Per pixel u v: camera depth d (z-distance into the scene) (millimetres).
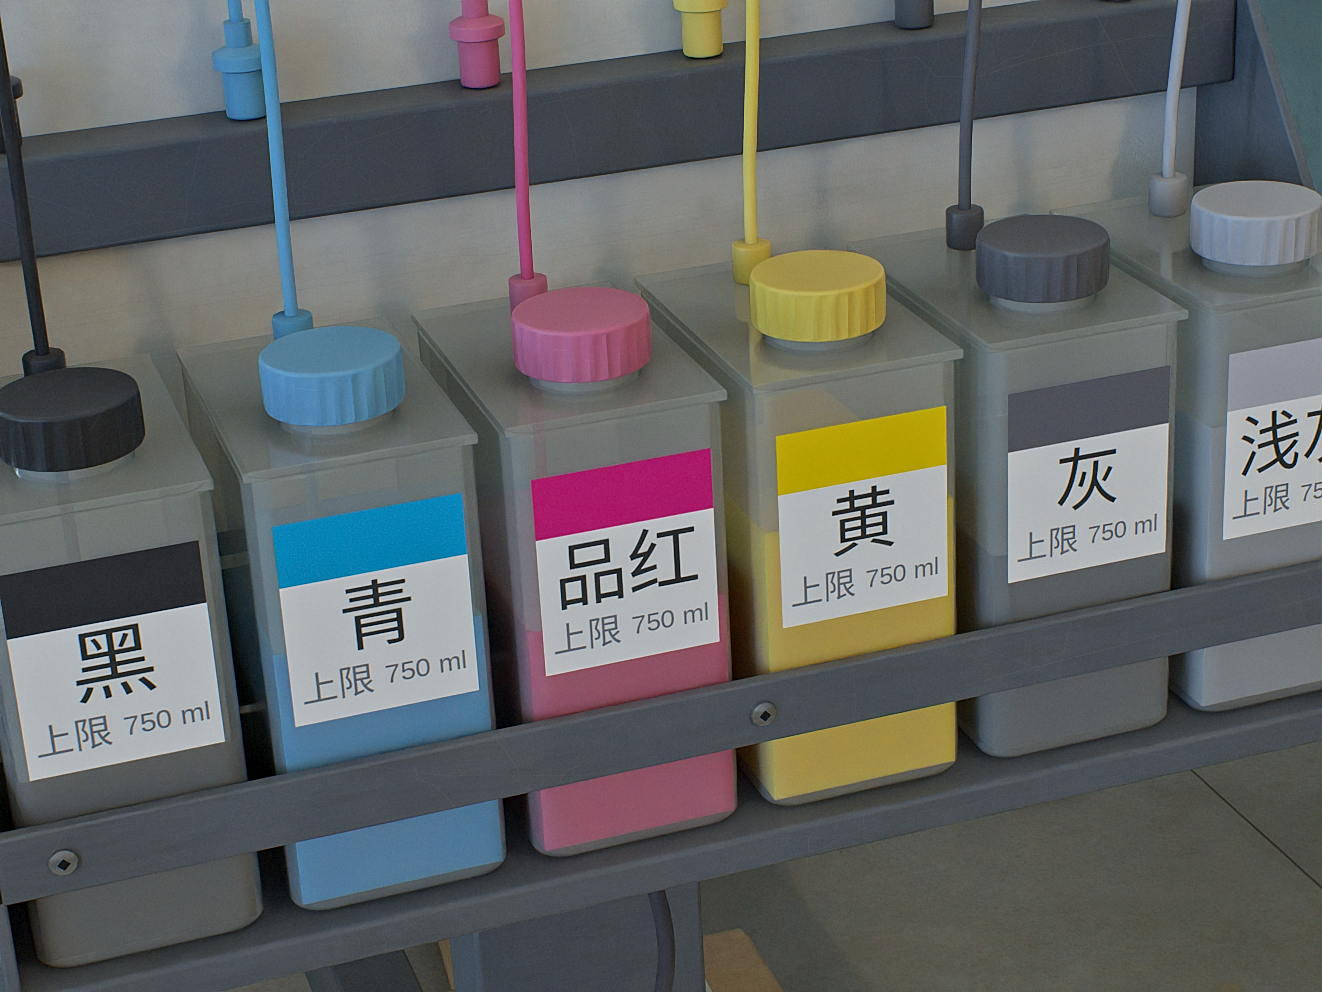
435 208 830
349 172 790
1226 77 876
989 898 2218
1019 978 2109
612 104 809
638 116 813
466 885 765
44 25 771
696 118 820
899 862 2276
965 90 814
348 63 805
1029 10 858
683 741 762
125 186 769
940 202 888
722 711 763
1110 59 860
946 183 886
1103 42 856
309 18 796
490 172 804
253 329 825
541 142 806
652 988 1133
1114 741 823
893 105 840
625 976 1126
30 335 803
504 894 762
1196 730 827
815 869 2273
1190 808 2335
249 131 776
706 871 781
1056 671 796
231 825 724
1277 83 857
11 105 716
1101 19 853
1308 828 2295
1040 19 848
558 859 776
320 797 730
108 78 783
